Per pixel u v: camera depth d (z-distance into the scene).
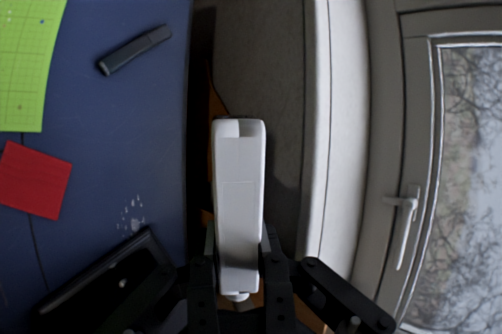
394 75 0.349
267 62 0.387
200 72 0.520
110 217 0.298
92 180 0.278
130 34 0.278
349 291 0.095
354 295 0.093
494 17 0.189
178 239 0.373
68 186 0.257
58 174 0.244
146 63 0.302
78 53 0.239
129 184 0.312
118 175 0.301
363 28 0.358
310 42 0.277
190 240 0.529
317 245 0.322
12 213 0.208
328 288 0.098
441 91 0.302
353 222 0.398
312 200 0.300
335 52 0.297
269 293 0.093
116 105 0.286
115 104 0.285
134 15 0.275
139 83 0.301
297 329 0.081
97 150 0.278
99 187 0.285
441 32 0.271
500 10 0.176
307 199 0.303
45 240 0.239
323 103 0.287
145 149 0.322
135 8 0.273
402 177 0.364
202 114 0.523
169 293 0.110
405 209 0.328
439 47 0.294
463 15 0.231
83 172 0.269
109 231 0.299
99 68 0.262
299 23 0.325
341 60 0.310
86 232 0.277
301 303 0.310
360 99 0.361
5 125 0.191
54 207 0.241
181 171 0.363
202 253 0.131
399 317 0.366
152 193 0.336
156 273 0.109
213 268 0.123
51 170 0.237
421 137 0.332
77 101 0.251
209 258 0.120
